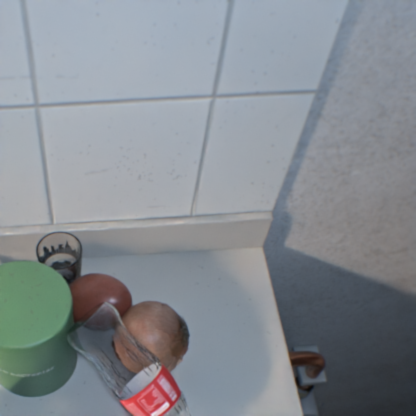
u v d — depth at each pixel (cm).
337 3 41.7
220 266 64.9
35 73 45.2
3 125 49.4
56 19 41.4
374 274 75.9
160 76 46.2
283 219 64.5
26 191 56.7
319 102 50.5
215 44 44.0
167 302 62.8
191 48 44.2
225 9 41.6
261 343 60.4
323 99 50.3
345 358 98.8
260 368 59.1
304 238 67.9
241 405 57.3
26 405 57.4
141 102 48.3
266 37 43.8
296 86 47.9
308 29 43.4
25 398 57.7
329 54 45.5
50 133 50.5
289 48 44.8
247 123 51.1
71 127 50.1
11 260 64.9
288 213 63.6
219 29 43.0
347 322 87.3
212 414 56.8
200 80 46.8
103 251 64.6
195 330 61.2
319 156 56.3
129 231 61.8
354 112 51.8
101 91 47.1
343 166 57.8
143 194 58.2
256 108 49.7
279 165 55.9
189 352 60.0
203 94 48.0
